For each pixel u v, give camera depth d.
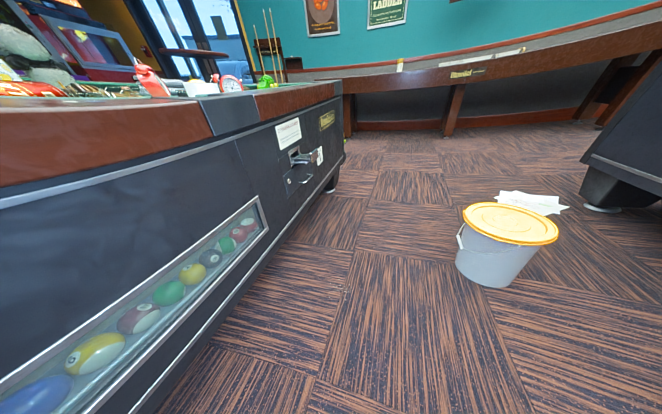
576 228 1.249
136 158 0.397
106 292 0.385
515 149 2.341
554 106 2.990
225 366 0.761
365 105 3.515
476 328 0.812
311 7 3.070
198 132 0.475
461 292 0.934
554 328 0.816
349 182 1.955
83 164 0.331
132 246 0.405
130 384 0.446
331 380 0.701
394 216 1.443
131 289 0.414
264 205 0.755
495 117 3.168
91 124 0.335
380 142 3.017
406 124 3.498
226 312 0.641
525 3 2.618
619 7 2.547
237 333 0.846
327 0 2.988
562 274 1.002
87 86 0.892
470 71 2.383
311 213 1.542
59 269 0.340
